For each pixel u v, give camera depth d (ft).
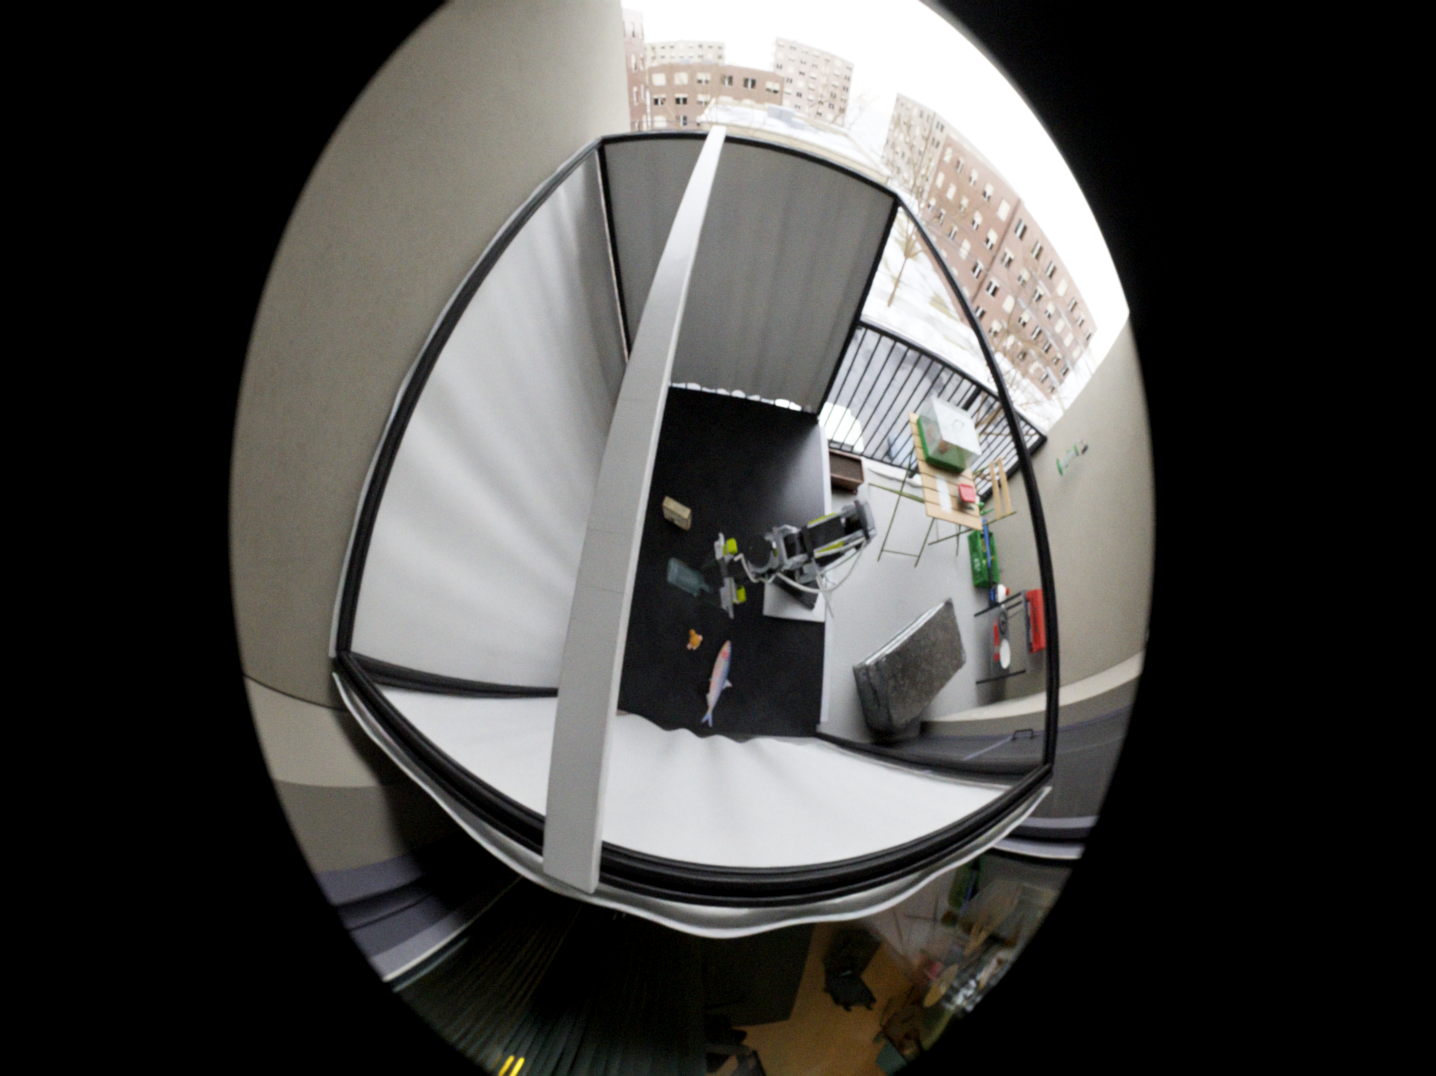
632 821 0.900
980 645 5.919
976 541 6.512
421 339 1.007
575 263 2.299
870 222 2.195
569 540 3.111
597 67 1.559
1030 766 0.515
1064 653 2.990
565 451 2.783
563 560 3.086
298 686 0.318
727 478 4.186
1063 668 2.919
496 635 1.900
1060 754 0.988
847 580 6.630
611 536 0.644
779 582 3.666
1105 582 1.781
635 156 2.150
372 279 0.589
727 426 4.451
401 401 0.876
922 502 4.945
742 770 1.858
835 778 1.640
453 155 0.752
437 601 1.284
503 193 1.264
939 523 7.096
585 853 0.439
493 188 1.160
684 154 2.108
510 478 1.954
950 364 4.337
